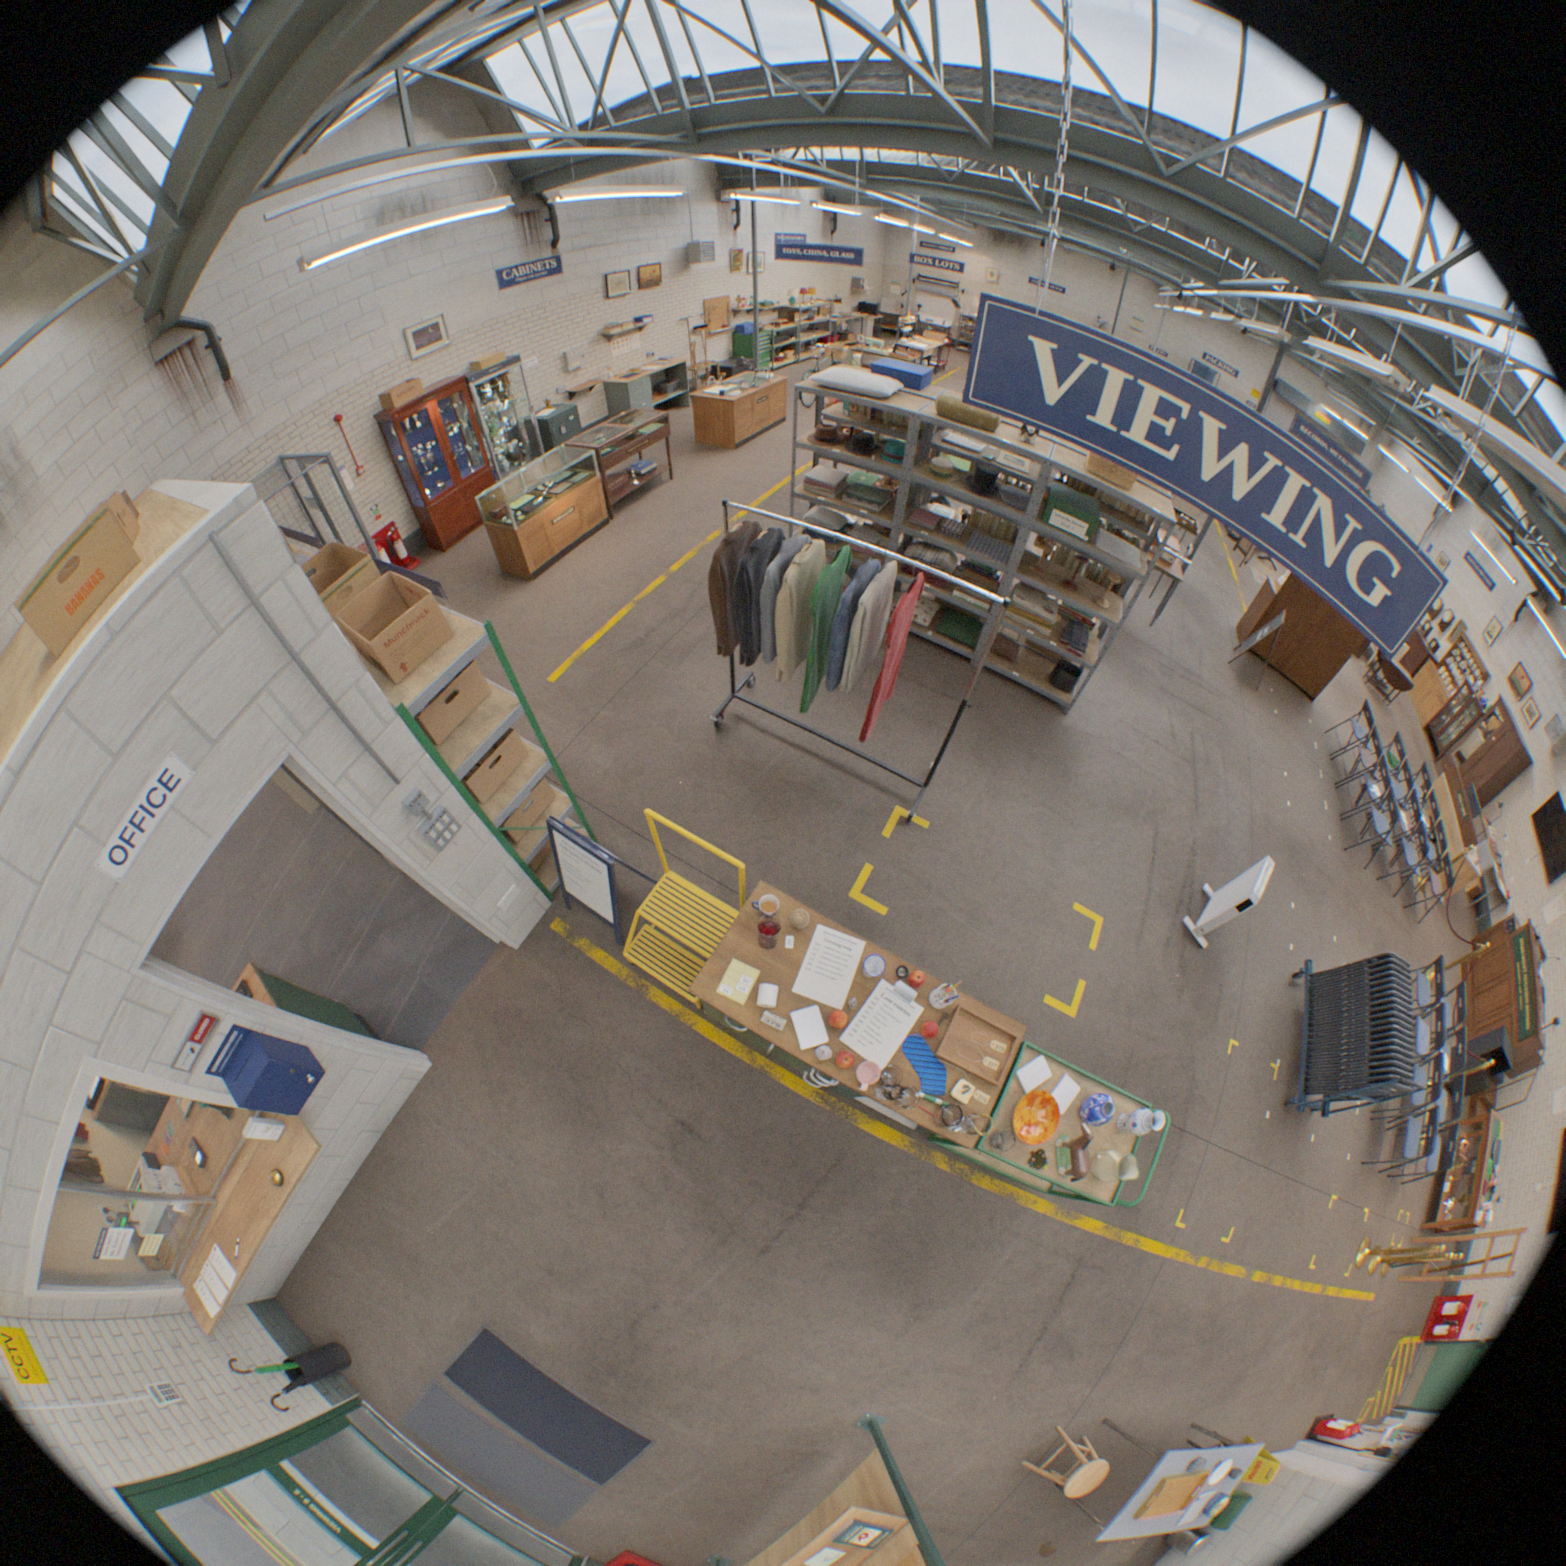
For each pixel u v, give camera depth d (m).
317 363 3.008
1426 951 2.132
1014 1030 1.851
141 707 0.781
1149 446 0.512
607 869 2.504
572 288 4.772
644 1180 2.355
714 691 3.992
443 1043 2.728
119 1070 0.830
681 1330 1.898
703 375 7.872
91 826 0.710
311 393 3.174
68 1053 0.637
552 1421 1.515
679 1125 2.509
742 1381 1.716
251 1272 1.469
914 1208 2.196
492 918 2.675
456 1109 2.528
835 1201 2.258
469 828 2.231
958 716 2.700
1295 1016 2.314
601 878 2.618
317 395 3.244
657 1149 2.443
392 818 1.796
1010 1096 1.815
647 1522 1.089
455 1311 1.870
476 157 1.375
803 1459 1.385
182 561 0.740
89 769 0.673
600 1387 1.681
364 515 4.572
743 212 5.700
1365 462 4.799
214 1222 1.244
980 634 4.102
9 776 0.435
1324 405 4.639
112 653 0.652
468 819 2.200
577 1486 1.234
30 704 0.533
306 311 2.511
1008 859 3.194
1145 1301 1.591
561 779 2.725
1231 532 5.854
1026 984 2.775
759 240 6.466
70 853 0.653
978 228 7.668
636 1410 1.603
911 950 2.941
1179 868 3.053
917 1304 1.895
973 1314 1.811
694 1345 1.847
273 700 1.167
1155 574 4.975
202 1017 1.181
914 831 3.332
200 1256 1.110
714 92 2.355
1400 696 4.110
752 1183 2.335
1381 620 0.363
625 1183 2.345
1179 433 0.462
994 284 8.934
